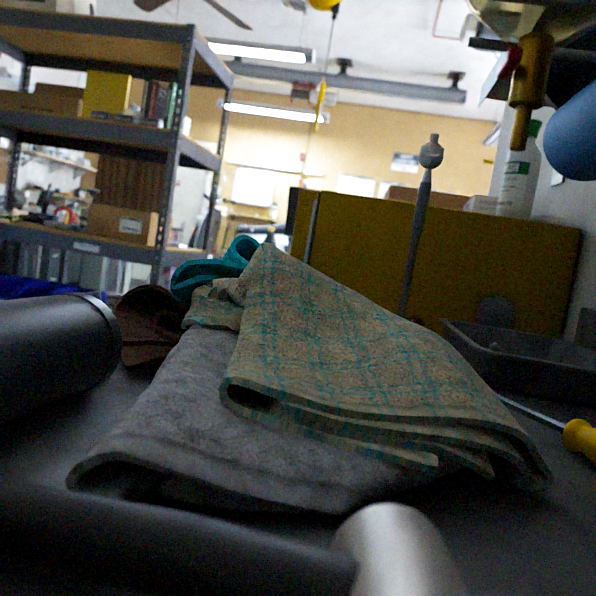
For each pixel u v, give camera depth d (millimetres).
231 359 302
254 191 6270
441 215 910
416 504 246
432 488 267
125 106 2378
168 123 2462
